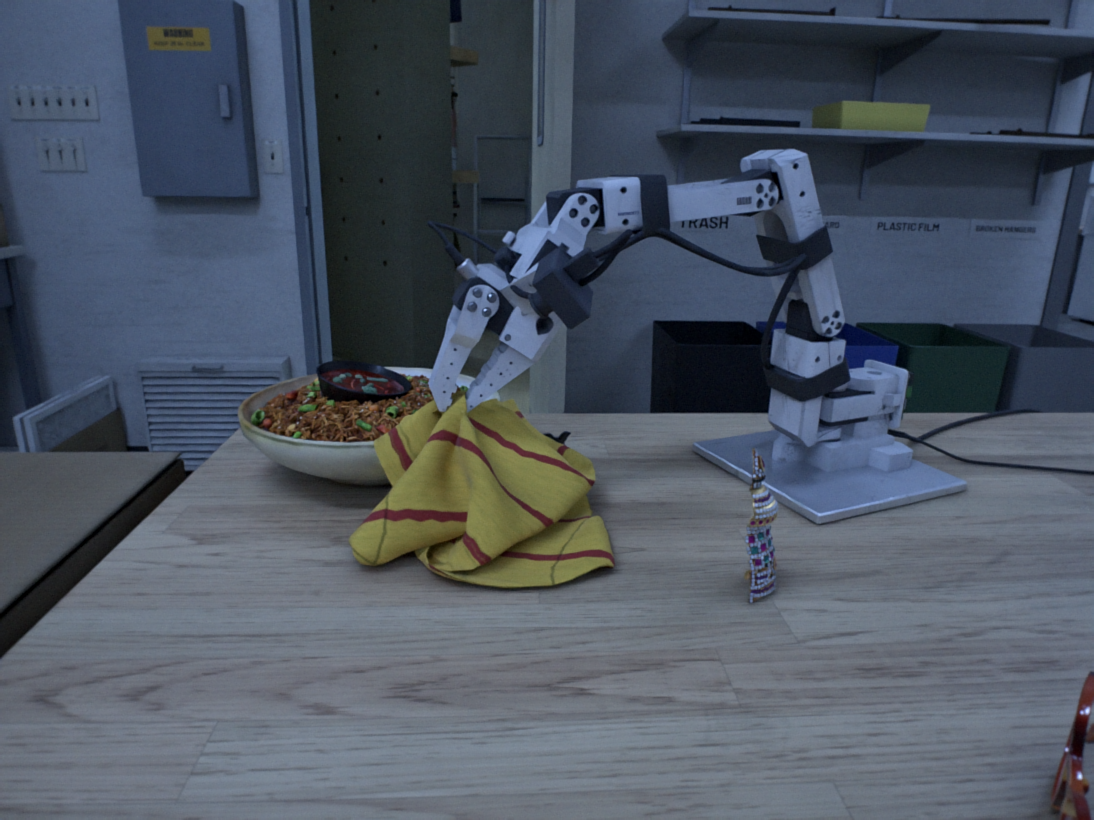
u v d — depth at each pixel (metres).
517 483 0.491
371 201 4.089
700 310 2.782
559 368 1.911
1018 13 2.534
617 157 2.597
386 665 0.361
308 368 2.749
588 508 0.530
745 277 2.755
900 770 0.301
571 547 0.464
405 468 0.486
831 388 0.559
